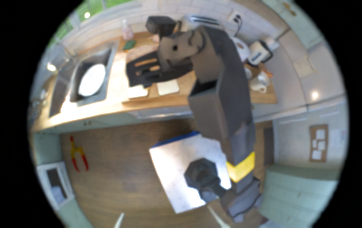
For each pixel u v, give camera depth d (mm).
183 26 406
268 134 1759
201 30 71
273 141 1785
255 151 1644
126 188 1142
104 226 808
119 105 441
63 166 740
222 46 79
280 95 706
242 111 97
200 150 607
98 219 818
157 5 308
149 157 1282
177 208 532
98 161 1091
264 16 307
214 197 536
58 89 345
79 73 423
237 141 115
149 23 116
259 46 470
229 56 83
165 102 491
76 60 362
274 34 464
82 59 382
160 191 1248
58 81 318
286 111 666
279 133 1669
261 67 700
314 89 318
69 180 798
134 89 432
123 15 294
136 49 343
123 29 372
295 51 369
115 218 963
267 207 1294
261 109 990
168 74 179
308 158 871
